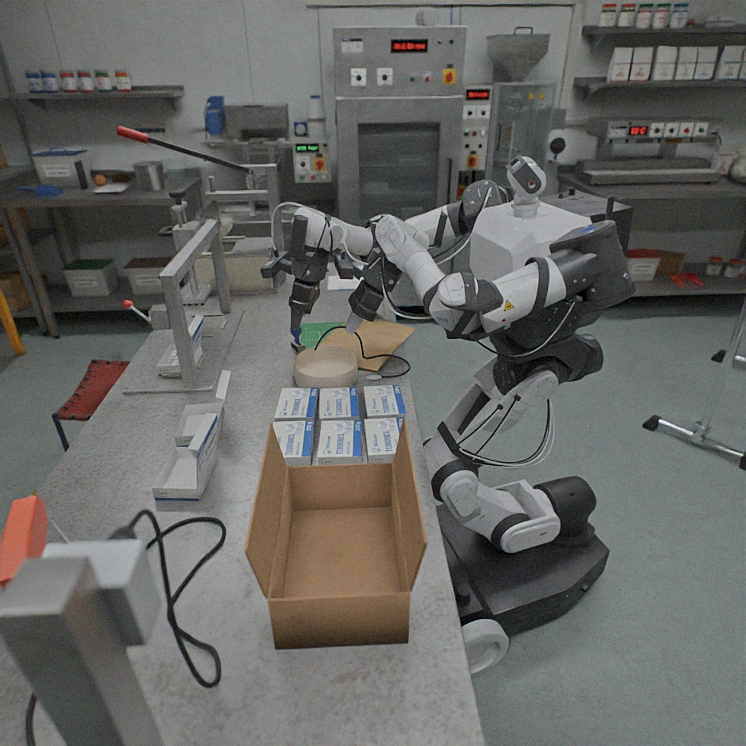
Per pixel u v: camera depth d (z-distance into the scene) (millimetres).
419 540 659
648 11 3128
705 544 1950
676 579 1819
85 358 3251
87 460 1078
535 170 1089
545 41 3044
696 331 3496
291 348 1499
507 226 1163
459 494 1412
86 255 3841
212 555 865
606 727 1415
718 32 3156
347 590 800
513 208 1169
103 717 430
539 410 2715
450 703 661
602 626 1669
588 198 1243
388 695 670
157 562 854
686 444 2462
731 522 2042
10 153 3480
